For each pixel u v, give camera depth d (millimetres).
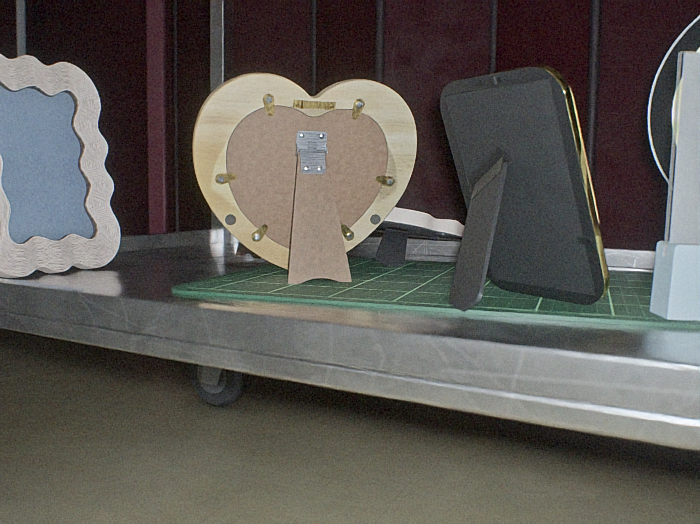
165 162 1854
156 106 1843
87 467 787
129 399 1045
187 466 797
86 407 1002
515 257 528
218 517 674
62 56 2034
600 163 1255
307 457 830
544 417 280
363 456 836
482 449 862
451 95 510
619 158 1249
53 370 1200
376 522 669
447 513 689
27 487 730
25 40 2084
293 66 1630
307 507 699
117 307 396
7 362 1247
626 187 1253
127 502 702
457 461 823
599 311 464
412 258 835
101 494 719
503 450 859
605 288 469
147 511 683
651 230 1256
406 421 965
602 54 1233
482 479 772
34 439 871
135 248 888
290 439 889
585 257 469
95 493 721
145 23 1860
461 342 295
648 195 1250
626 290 565
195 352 370
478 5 1407
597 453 851
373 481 764
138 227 1941
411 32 1429
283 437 896
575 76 1268
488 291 551
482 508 701
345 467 802
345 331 322
